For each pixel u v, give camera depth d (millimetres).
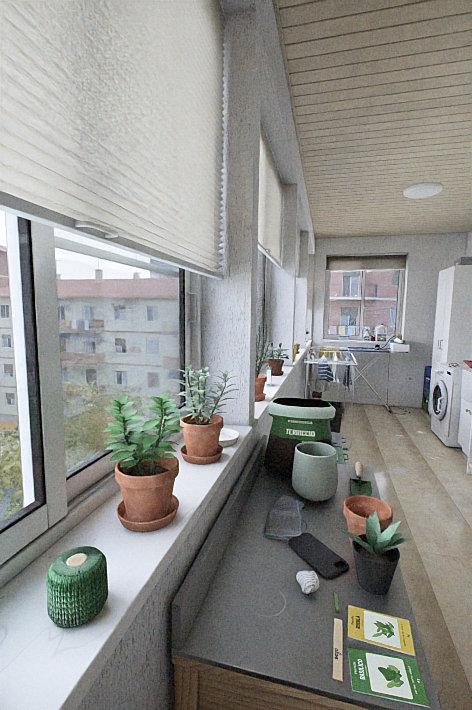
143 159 680
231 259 1196
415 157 2644
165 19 736
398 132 2284
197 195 948
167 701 651
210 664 607
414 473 3116
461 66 1675
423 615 1637
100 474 763
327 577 795
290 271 2622
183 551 696
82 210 532
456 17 1401
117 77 591
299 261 4055
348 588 769
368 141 2408
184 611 628
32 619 454
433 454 3552
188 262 896
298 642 640
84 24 508
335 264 5534
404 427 4401
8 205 393
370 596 747
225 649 625
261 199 1807
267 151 1886
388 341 5283
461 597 1746
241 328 1215
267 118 1696
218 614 697
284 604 724
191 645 632
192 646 630
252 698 609
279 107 1604
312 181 3143
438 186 3137
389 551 792
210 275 1068
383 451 3612
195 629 664
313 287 5552
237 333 1220
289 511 1051
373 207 3878
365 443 3831
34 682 377
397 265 5306
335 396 4791
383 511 923
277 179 2272
